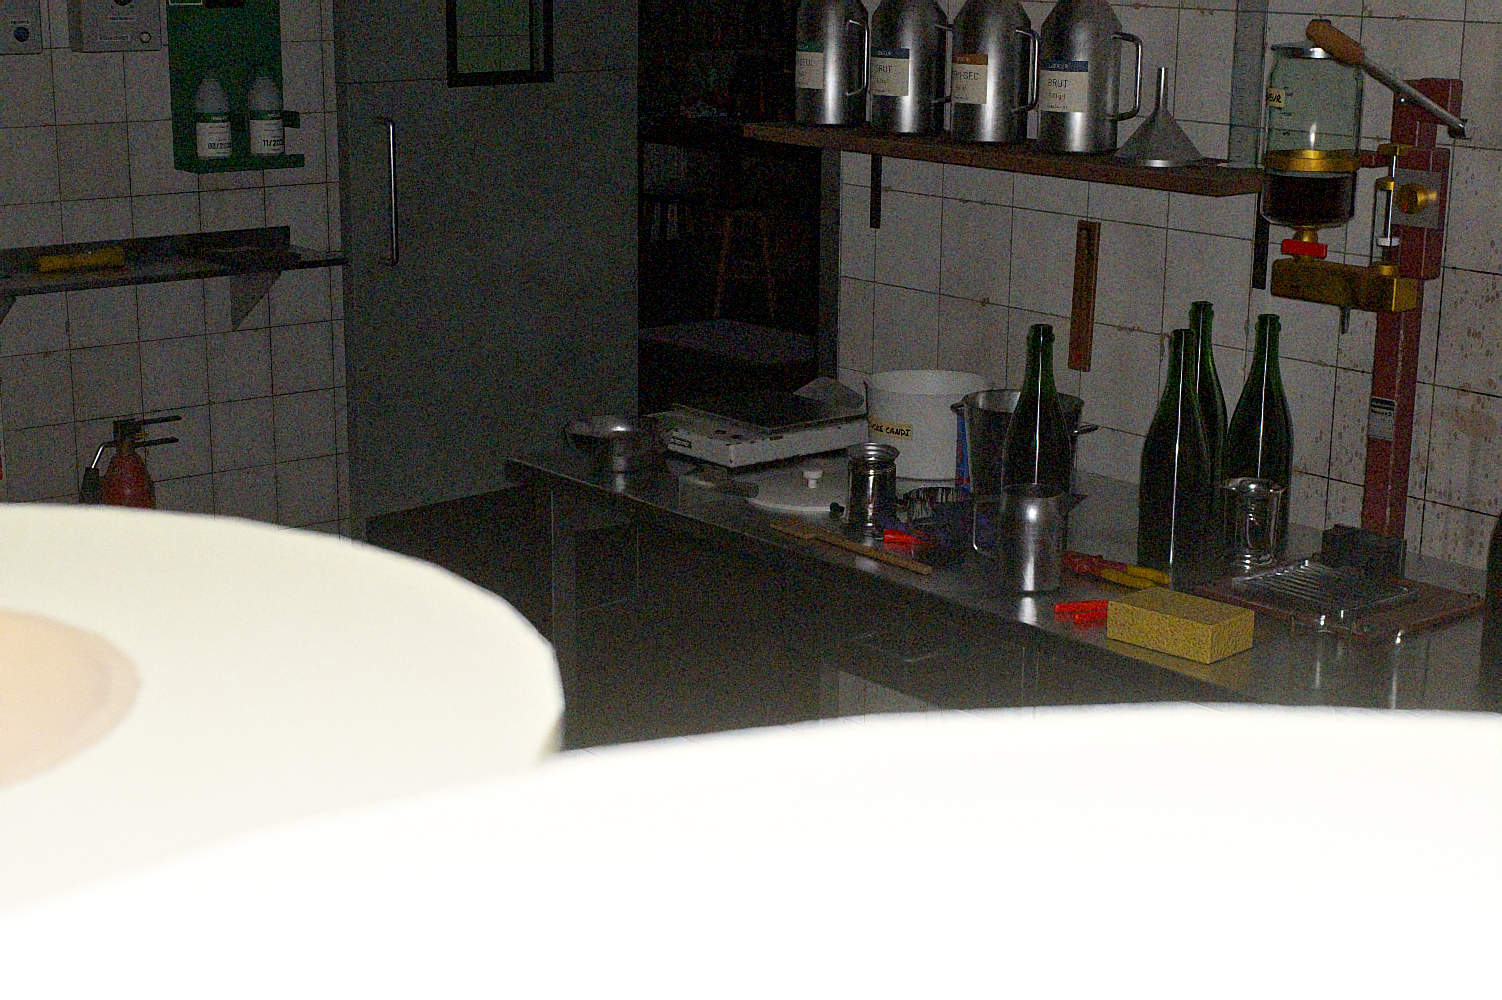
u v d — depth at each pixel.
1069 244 3.466
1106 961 0.129
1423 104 2.603
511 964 0.128
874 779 0.156
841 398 3.744
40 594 0.284
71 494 4.895
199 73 4.883
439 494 5.263
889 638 2.939
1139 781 0.157
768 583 5.956
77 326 4.830
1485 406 2.957
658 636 5.510
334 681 0.252
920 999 0.124
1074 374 3.497
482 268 5.234
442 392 5.216
